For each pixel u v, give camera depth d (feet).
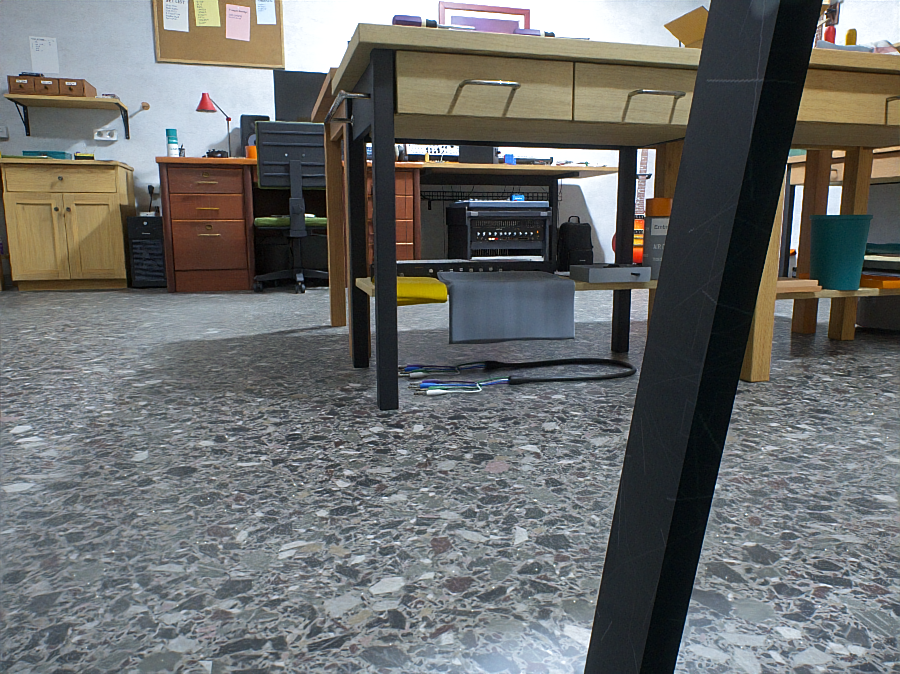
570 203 16.851
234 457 3.541
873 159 10.533
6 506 2.930
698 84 0.408
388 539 2.614
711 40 0.397
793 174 12.142
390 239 4.243
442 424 4.117
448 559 2.457
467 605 2.160
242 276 12.588
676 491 0.392
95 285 12.959
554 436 3.878
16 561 2.450
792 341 6.990
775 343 6.876
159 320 8.645
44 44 13.288
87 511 2.877
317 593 2.232
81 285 12.893
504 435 3.899
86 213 12.589
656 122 4.575
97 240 12.713
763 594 2.220
